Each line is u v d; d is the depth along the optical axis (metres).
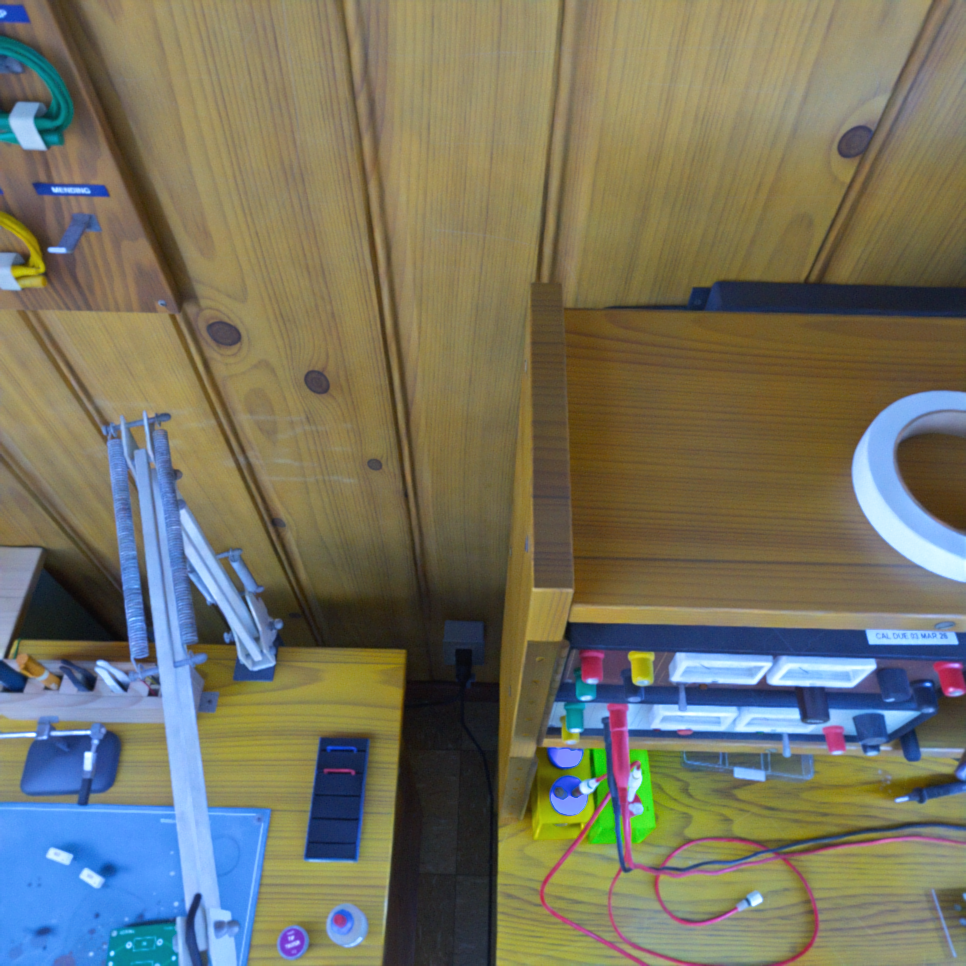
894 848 0.865
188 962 0.471
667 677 0.508
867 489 0.416
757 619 0.401
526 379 0.487
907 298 0.709
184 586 0.579
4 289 0.727
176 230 0.686
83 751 0.907
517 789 0.721
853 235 0.679
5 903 0.841
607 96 0.576
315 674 0.978
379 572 1.230
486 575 1.231
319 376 0.844
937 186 0.634
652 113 0.587
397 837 1.061
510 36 0.542
